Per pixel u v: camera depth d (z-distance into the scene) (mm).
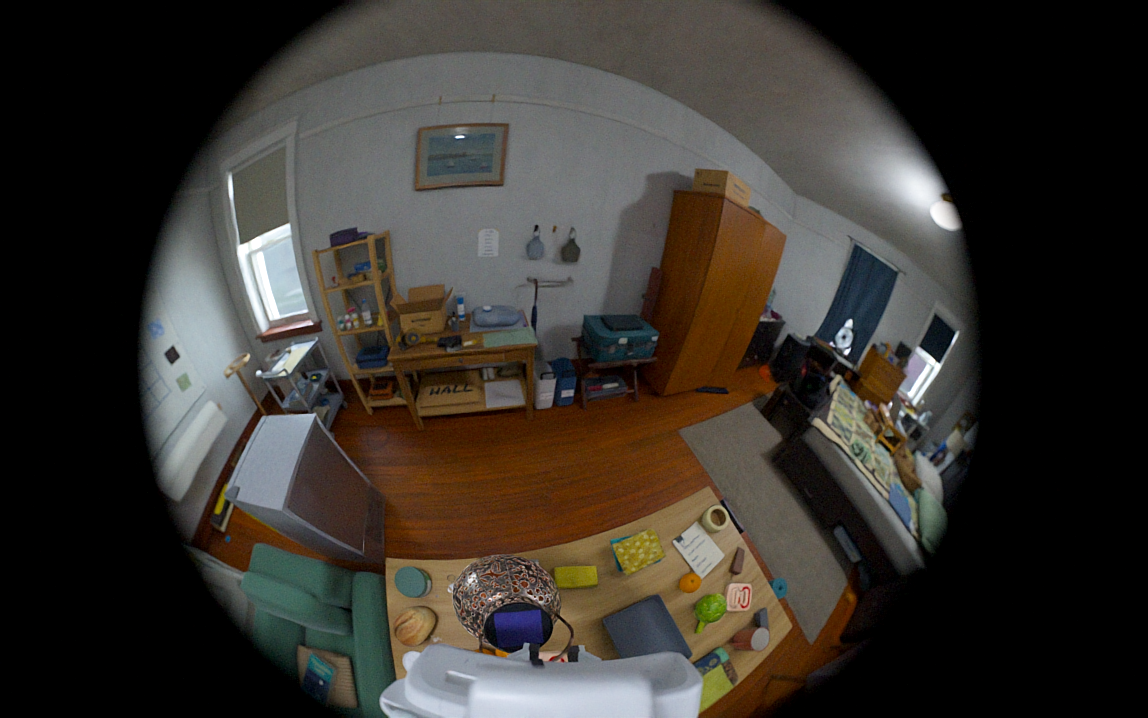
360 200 1059
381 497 1124
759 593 352
